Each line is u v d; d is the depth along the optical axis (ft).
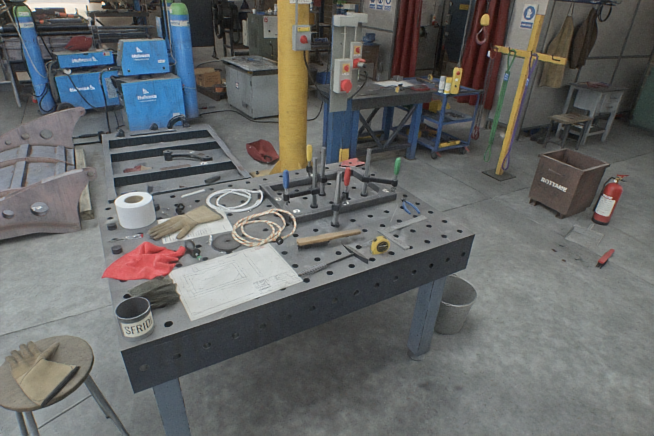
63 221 10.419
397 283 5.717
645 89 21.485
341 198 6.215
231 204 6.596
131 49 15.905
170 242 5.571
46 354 4.531
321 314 5.189
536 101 18.636
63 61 18.193
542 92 18.561
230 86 21.178
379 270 5.378
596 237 11.582
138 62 16.260
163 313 4.390
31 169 12.835
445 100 15.106
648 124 21.734
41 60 17.834
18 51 19.446
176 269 5.065
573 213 12.821
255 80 19.011
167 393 4.718
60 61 18.112
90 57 18.887
